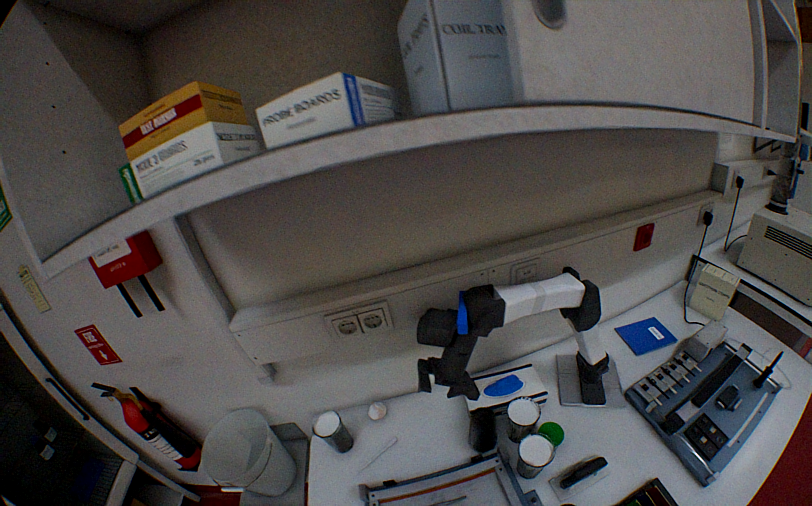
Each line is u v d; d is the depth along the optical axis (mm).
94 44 143
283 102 213
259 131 379
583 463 478
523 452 463
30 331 363
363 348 670
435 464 573
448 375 474
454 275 537
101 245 134
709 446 347
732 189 680
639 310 878
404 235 552
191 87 182
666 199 689
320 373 681
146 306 477
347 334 530
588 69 165
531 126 175
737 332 597
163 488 821
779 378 367
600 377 641
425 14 186
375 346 675
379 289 516
